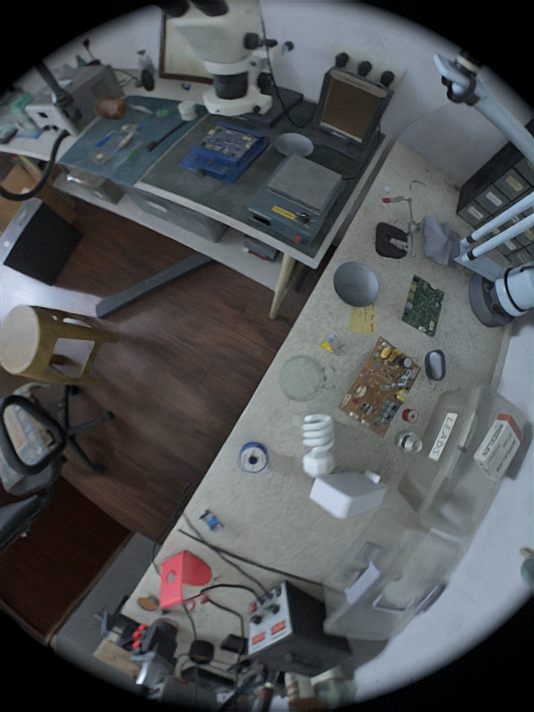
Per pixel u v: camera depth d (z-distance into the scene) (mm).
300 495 435
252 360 1209
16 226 844
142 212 986
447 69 99
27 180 949
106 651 353
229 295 1238
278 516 430
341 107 399
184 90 539
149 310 1225
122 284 1237
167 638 336
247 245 940
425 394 458
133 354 1202
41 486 691
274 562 418
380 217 495
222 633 391
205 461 1157
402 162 518
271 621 315
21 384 1169
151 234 1268
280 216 431
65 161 504
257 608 370
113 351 1201
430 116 396
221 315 1228
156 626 354
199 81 531
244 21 180
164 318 1222
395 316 472
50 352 782
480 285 438
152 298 1231
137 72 560
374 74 378
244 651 372
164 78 540
